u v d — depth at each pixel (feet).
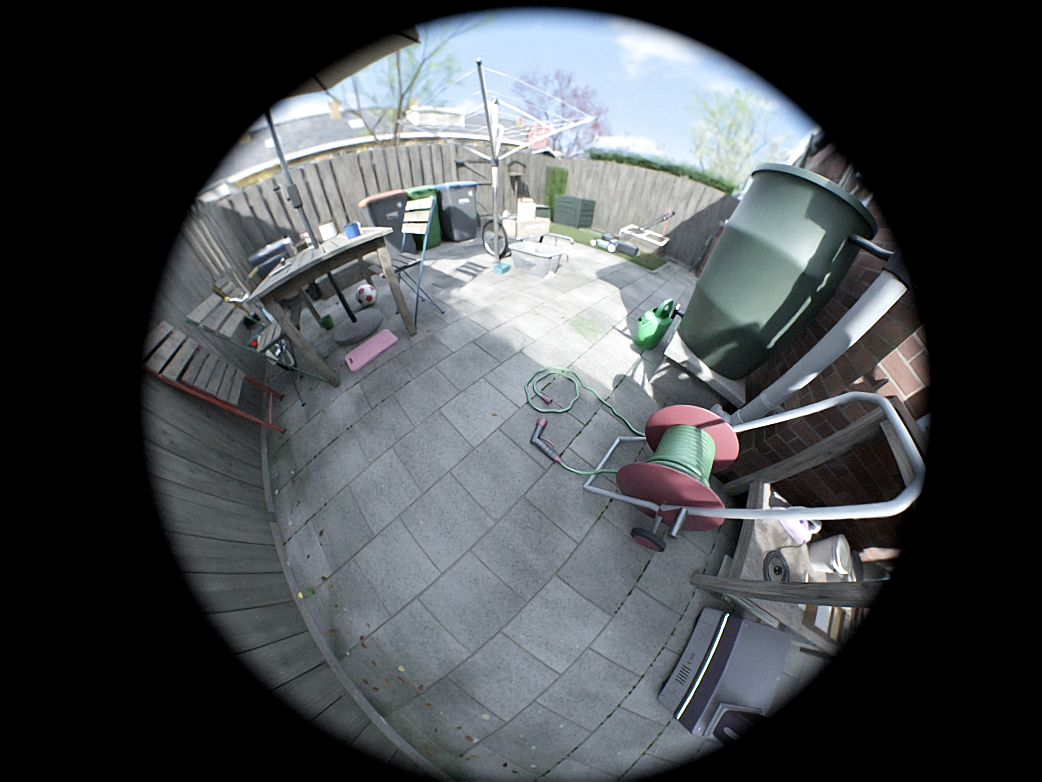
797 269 1.008
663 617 1.566
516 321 4.707
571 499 2.541
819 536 1.232
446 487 2.510
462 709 0.818
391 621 1.382
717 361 2.490
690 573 1.878
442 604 1.643
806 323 1.306
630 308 5.621
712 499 1.173
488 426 3.094
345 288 6.179
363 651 1.029
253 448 1.908
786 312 1.356
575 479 2.703
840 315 0.932
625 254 9.529
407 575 1.779
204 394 1.076
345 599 1.383
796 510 0.591
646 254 10.744
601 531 2.299
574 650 1.400
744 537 1.581
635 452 2.971
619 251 9.345
